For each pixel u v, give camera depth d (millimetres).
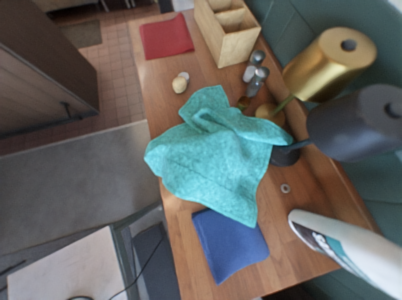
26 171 1241
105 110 1418
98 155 1275
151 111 375
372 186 228
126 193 1170
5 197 1176
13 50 752
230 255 265
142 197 1159
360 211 242
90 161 1259
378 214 230
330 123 163
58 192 1182
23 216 1129
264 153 315
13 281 370
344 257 184
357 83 205
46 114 1196
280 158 304
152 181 1197
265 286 259
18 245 1068
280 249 276
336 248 189
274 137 299
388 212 216
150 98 388
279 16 309
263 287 258
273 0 314
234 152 257
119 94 1474
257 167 311
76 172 1231
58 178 1217
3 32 727
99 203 1150
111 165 1245
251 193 301
